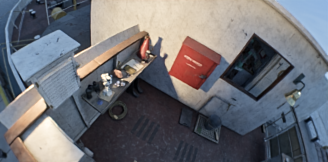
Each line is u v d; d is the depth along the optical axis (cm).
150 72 259.7
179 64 192.7
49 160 56.8
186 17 168.9
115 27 229.9
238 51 163.8
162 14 180.2
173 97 274.2
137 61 186.5
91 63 124.2
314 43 87.3
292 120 288.0
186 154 194.3
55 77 65.2
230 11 139.2
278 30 121.2
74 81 85.1
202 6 151.0
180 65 193.0
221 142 229.2
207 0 143.7
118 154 162.5
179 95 263.2
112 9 208.3
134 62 184.5
